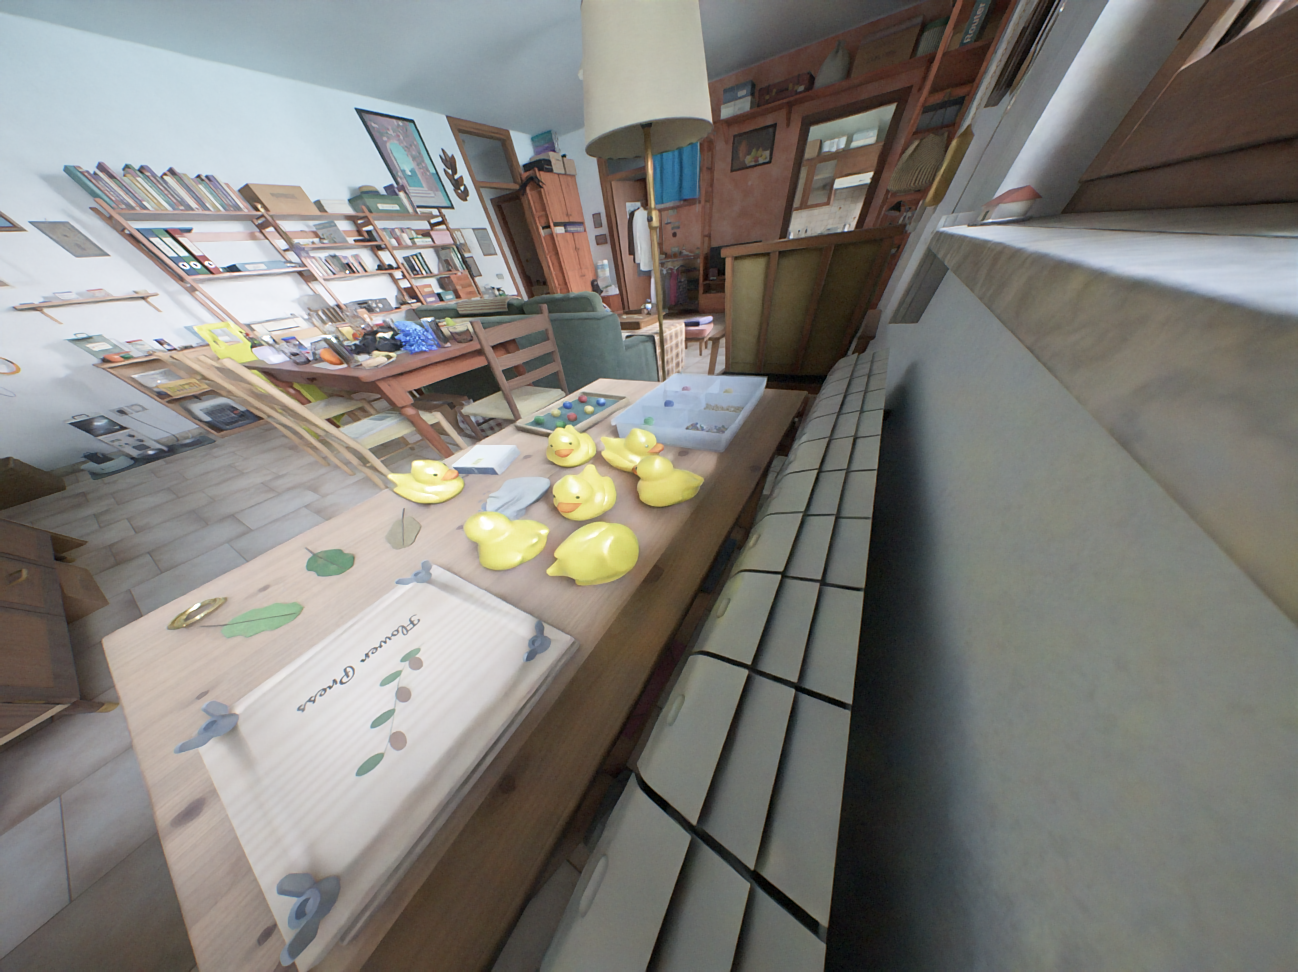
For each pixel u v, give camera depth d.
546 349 1.265
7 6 1.718
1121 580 0.099
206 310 2.630
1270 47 0.218
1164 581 0.089
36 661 0.803
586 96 0.858
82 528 1.711
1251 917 0.057
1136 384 0.064
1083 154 0.409
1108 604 0.100
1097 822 0.081
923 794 0.138
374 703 0.201
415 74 2.714
